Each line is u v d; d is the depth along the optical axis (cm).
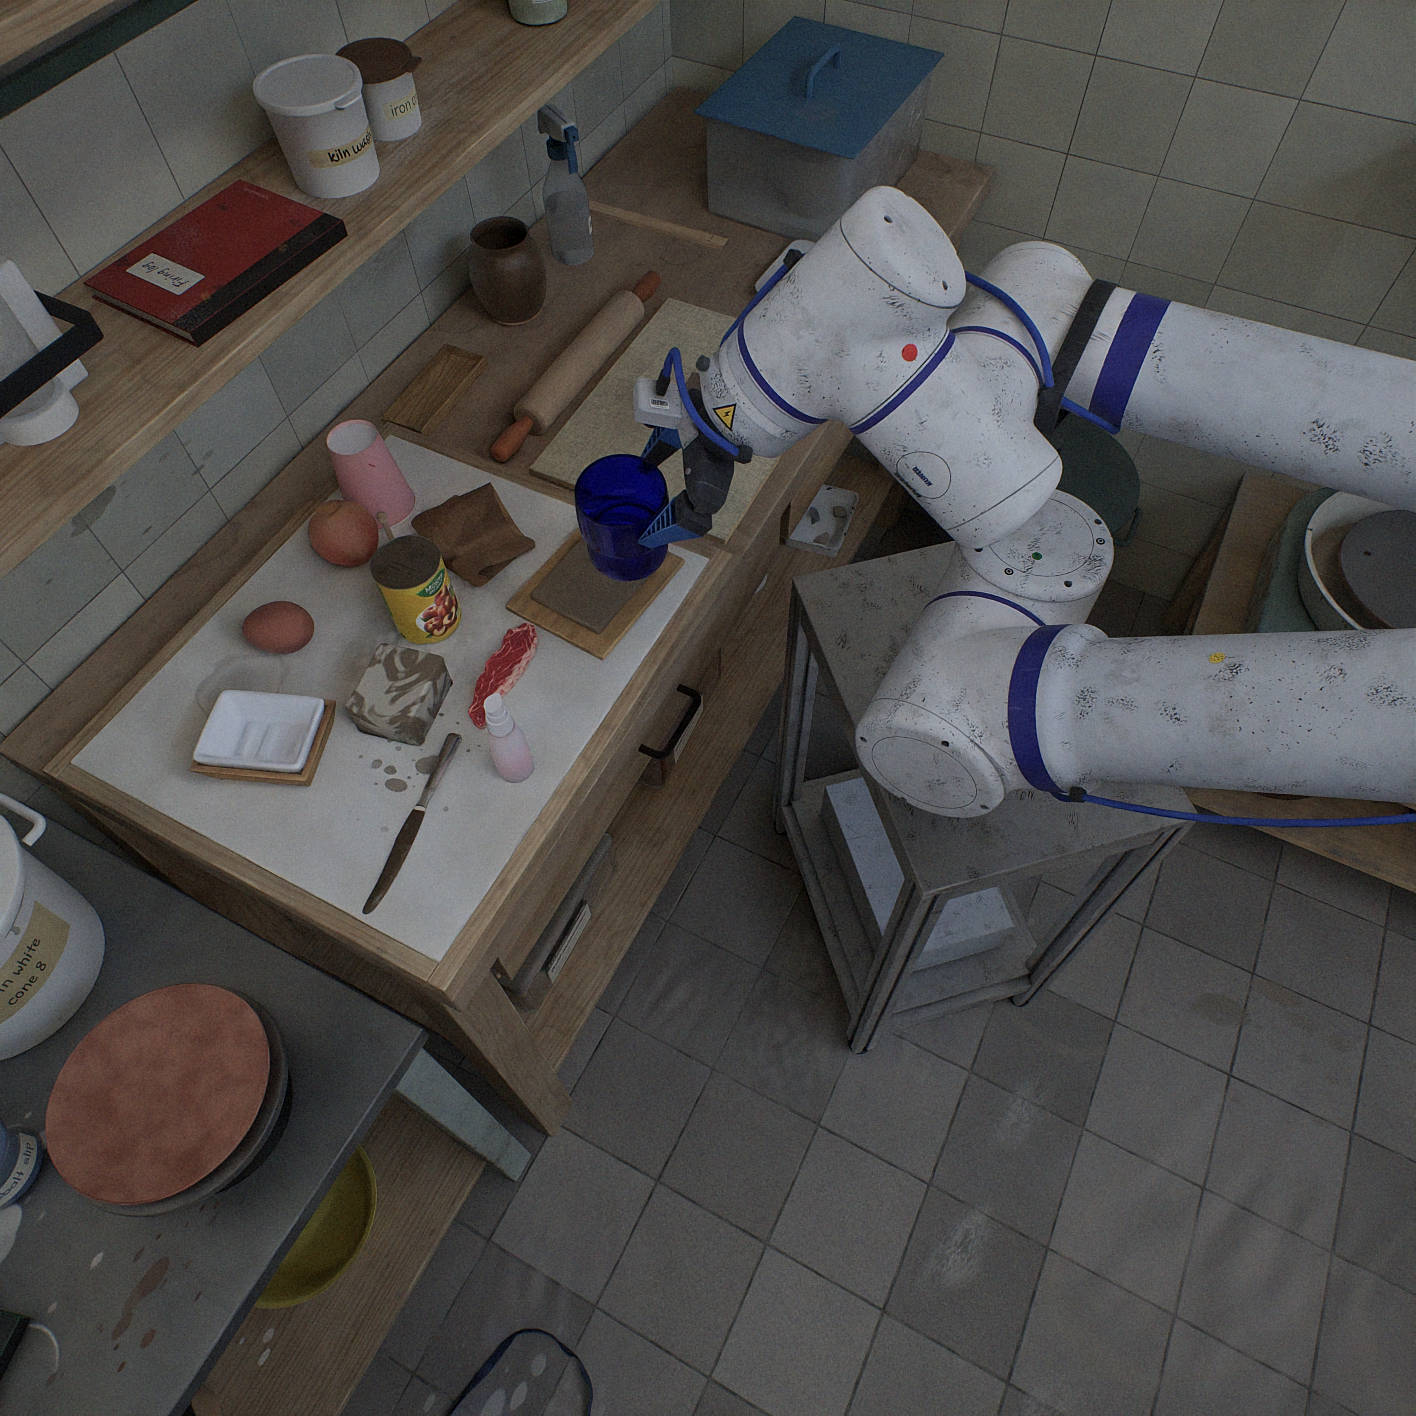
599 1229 162.9
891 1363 152.8
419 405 141.2
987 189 173.7
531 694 111.4
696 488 81.3
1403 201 150.5
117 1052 92.5
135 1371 87.9
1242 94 149.6
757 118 150.7
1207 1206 163.9
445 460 131.1
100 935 107.7
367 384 146.6
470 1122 132.6
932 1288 158.0
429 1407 150.5
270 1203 94.8
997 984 169.4
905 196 69.4
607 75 170.4
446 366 145.6
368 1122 100.1
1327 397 71.8
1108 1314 156.0
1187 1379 151.5
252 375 127.1
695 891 193.8
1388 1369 152.0
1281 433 73.9
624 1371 152.7
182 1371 87.9
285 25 112.5
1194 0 143.7
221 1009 94.0
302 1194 95.2
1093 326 76.8
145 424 91.0
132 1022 93.5
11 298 85.5
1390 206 151.7
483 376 145.1
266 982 106.1
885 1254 160.6
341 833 102.6
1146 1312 156.1
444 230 148.7
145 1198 85.0
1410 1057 176.0
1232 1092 173.2
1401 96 141.2
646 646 114.8
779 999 182.5
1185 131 156.7
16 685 114.0
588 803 110.2
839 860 179.8
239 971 106.8
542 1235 162.5
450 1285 159.0
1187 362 74.9
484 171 151.7
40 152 94.7
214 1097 90.6
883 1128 170.6
